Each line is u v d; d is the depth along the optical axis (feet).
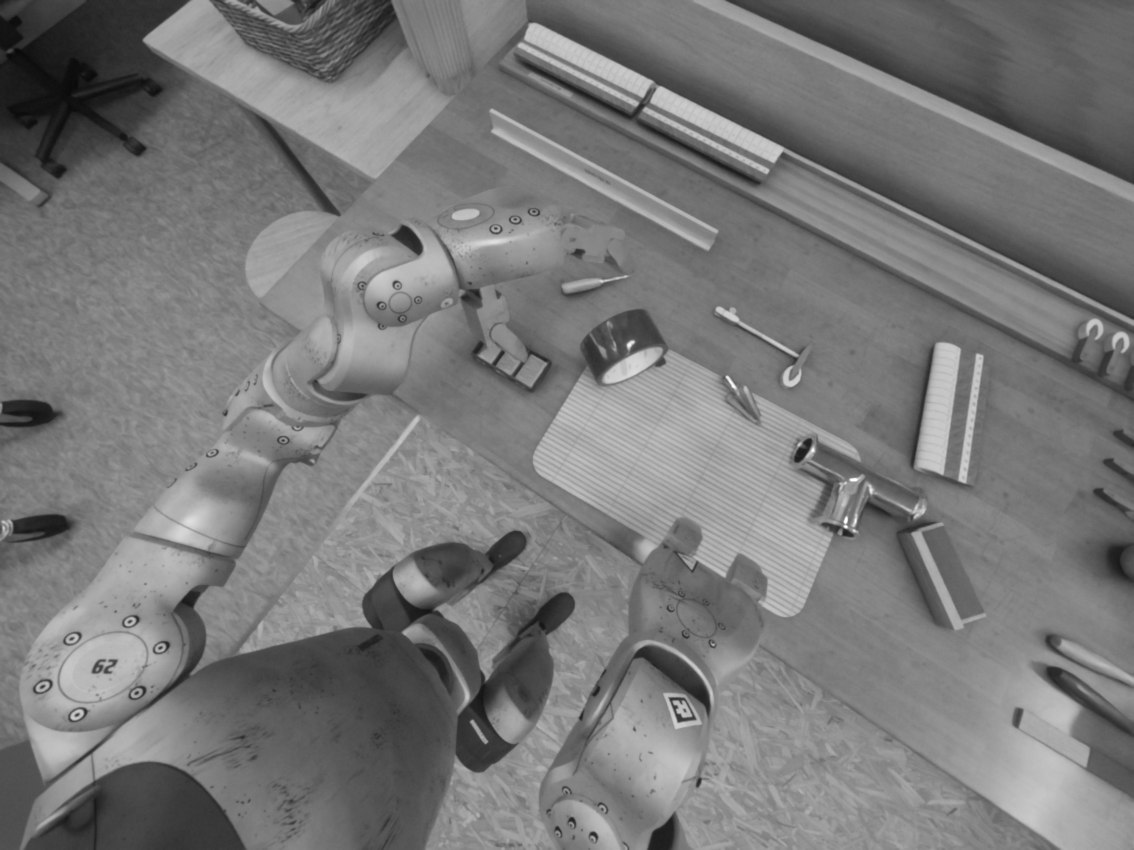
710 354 1.965
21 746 3.386
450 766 1.360
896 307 2.029
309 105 2.803
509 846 3.755
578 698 4.053
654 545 1.746
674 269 2.080
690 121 2.189
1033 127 1.766
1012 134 1.762
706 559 1.722
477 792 3.858
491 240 0.880
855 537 1.641
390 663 1.387
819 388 1.923
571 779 0.680
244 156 5.689
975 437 1.817
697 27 2.040
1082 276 1.990
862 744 3.961
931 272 2.034
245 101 2.814
